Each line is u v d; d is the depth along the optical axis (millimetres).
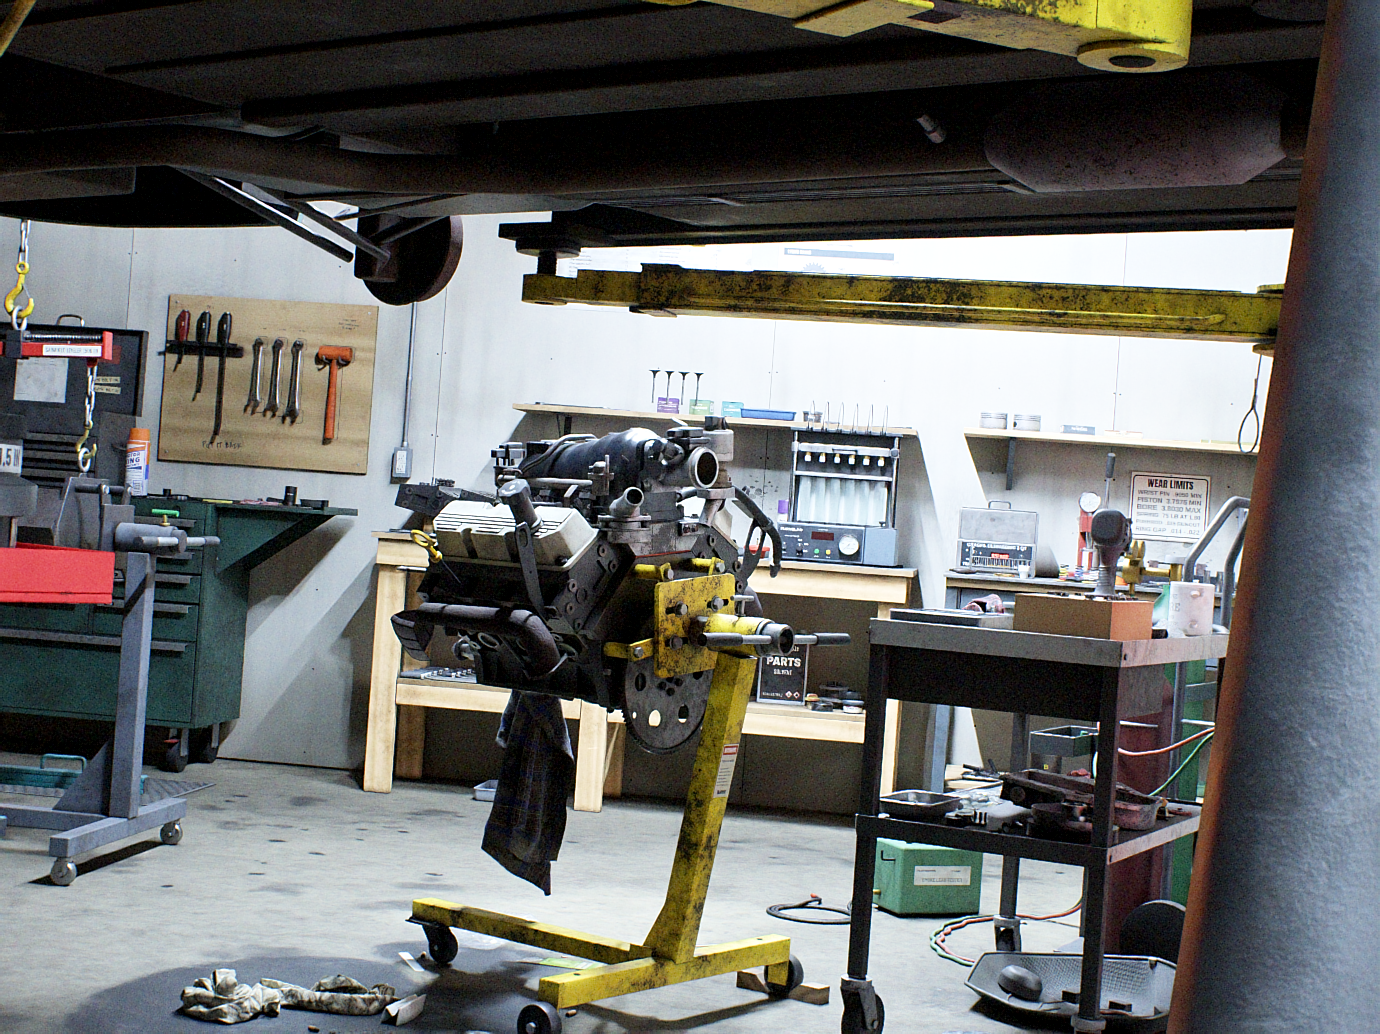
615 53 2356
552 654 4121
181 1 2169
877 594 7083
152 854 5796
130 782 5589
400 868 5861
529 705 4683
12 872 5385
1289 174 2709
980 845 3991
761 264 7683
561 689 4396
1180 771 4897
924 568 7590
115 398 7921
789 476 7658
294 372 7847
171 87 2744
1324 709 276
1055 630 3960
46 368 7962
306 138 3039
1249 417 7448
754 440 7677
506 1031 4119
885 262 7621
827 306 3618
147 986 4272
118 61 2597
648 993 4538
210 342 7858
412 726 7749
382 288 4214
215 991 4062
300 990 4187
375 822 6662
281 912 5126
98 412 7547
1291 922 277
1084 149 2367
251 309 7912
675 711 4380
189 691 7423
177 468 7962
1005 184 2912
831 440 7317
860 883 4103
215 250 7954
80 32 2443
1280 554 281
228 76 2644
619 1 2116
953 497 7580
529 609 4174
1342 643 275
